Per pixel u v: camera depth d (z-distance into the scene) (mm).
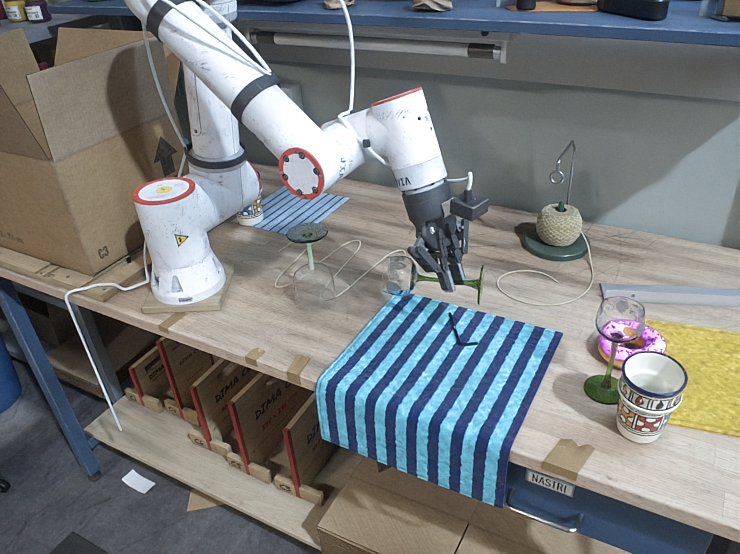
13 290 1589
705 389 936
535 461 856
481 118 1424
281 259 1346
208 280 1201
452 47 1163
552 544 1383
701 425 877
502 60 1124
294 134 873
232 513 1866
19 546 1806
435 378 995
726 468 817
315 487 1711
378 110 890
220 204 1194
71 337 2356
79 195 1216
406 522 1459
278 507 1662
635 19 960
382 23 1112
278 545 1766
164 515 1873
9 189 1277
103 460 2071
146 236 1144
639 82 1217
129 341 2315
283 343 1100
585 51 1236
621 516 894
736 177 1220
